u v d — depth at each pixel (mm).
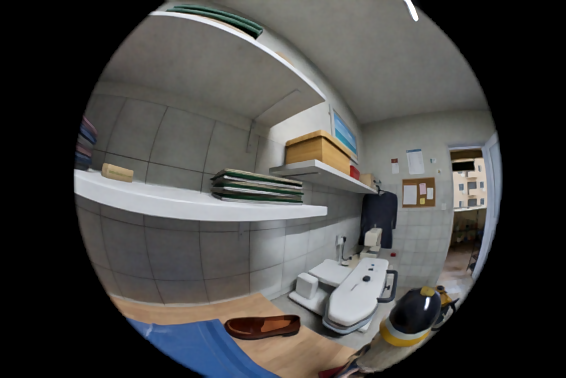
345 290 383
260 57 217
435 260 713
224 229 410
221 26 116
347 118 1432
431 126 1027
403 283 962
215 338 134
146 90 190
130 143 184
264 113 457
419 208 1139
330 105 1052
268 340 183
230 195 214
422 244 970
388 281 531
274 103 402
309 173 503
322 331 268
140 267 156
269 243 540
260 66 246
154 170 255
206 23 91
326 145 493
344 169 610
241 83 303
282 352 134
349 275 505
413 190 1242
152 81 180
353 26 459
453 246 1079
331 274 544
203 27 98
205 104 371
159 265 215
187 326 130
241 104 405
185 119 324
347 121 1411
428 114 1040
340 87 1278
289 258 618
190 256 305
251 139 505
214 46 160
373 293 315
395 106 1280
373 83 1055
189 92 297
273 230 562
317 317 365
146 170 234
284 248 599
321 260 838
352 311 248
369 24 375
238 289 400
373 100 1336
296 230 666
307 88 321
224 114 428
